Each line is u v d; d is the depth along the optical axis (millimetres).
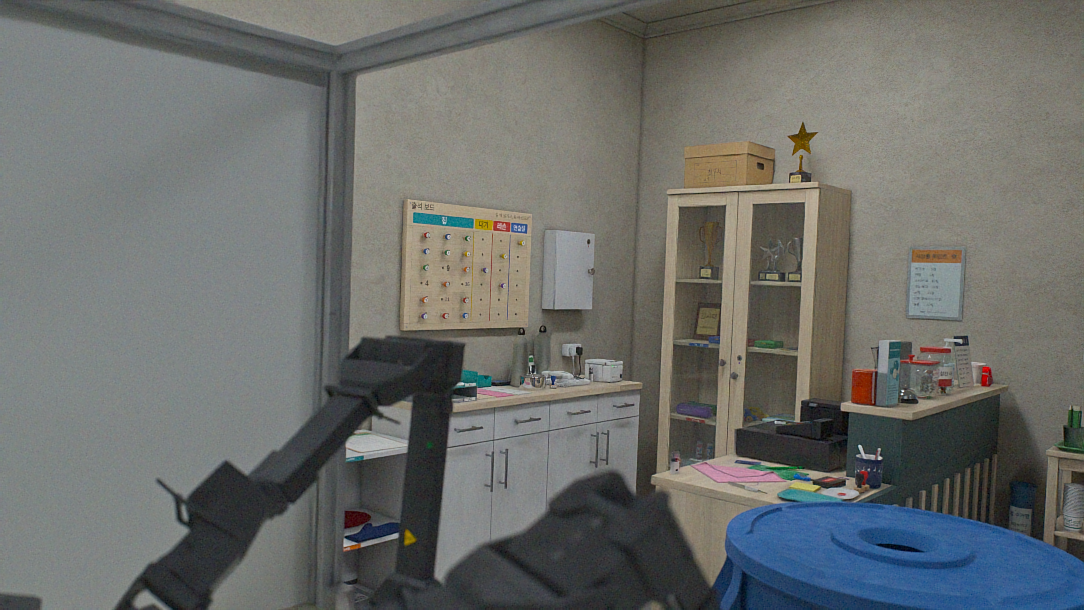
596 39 4467
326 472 1308
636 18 4638
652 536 442
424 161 3635
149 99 1123
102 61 1078
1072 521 3116
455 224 3745
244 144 1223
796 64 4175
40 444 1050
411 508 902
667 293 4256
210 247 1195
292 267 1291
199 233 1182
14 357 1024
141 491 1143
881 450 2673
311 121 1301
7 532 1028
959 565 1592
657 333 4738
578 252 4307
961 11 3663
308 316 1316
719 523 2501
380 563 3369
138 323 1128
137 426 1135
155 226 1138
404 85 3532
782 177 4227
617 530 456
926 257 3761
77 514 1086
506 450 3497
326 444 763
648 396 4781
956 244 3681
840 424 2953
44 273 1043
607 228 4627
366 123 3399
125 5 1065
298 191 1291
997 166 3571
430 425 899
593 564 446
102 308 1094
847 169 4005
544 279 4239
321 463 759
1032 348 3486
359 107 3369
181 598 647
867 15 3938
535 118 4145
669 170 4679
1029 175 3491
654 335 4752
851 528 1771
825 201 3775
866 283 3947
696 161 4188
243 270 1233
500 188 3990
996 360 3577
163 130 1138
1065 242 3405
